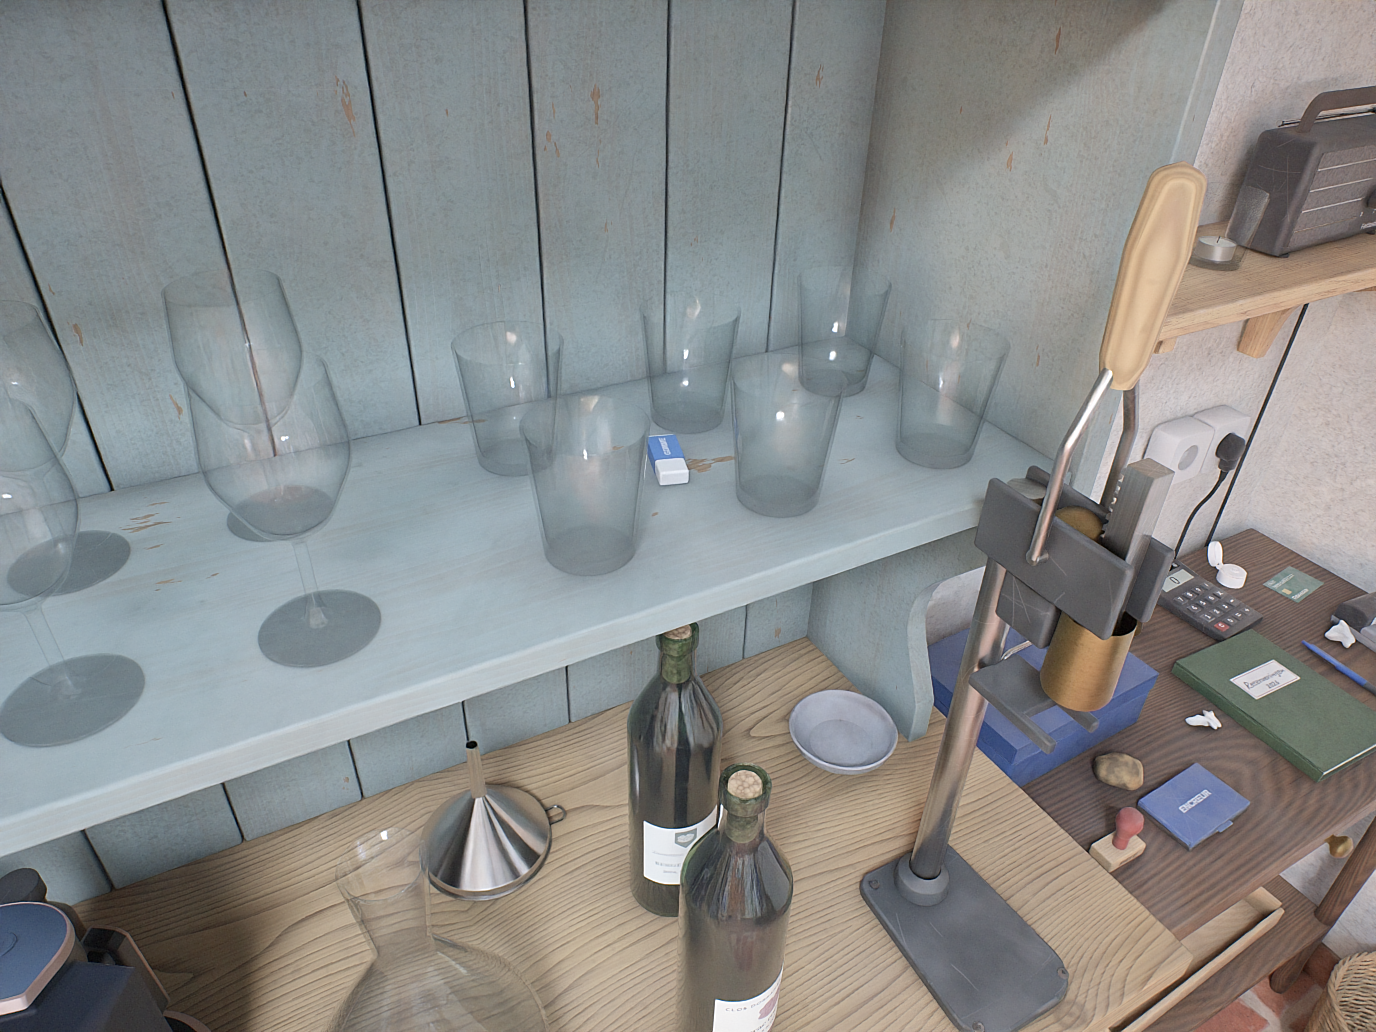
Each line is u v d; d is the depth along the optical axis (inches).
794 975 30.05
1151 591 21.62
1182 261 18.32
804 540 24.09
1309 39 42.18
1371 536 57.40
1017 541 23.09
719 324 32.23
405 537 23.71
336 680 19.44
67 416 23.72
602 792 35.91
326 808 34.58
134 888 31.93
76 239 21.91
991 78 26.35
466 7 23.47
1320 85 44.17
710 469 26.88
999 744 42.08
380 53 23.05
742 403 30.37
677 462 26.25
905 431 29.10
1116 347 19.56
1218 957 58.94
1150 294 18.68
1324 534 59.93
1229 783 44.19
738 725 38.98
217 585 21.91
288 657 19.97
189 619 20.89
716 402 30.37
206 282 23.74
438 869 32.10
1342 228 41.98
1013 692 25.29
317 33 22.19
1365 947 64.48
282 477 25.90
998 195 27.20
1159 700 48.68
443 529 24.05
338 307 25.66
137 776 17.25
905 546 25.15
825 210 31.99
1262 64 41.56
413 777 35.95
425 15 23.11
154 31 20.66
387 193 24.90
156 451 25.22
